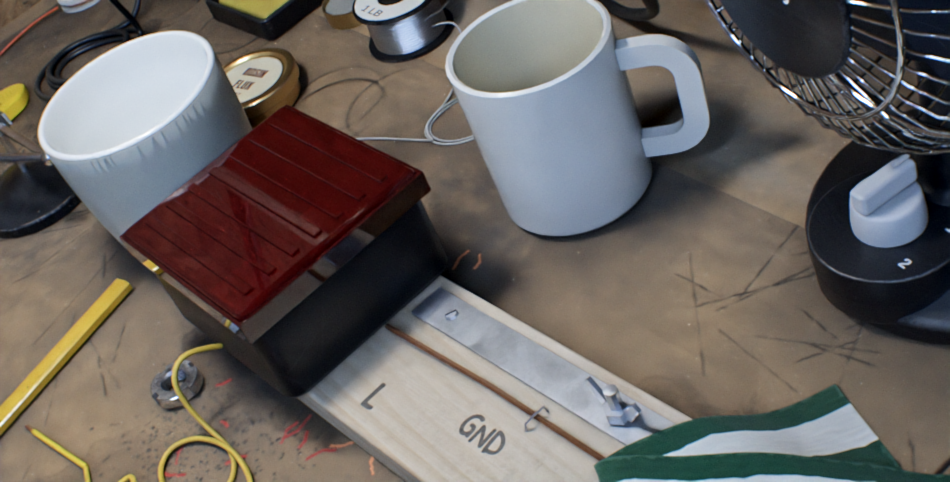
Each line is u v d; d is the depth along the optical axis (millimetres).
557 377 572
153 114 768
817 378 552
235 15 919
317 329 604
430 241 632
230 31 938
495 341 600
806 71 466
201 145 688
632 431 537
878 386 539
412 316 632
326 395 612
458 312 621
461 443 564
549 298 639
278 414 640
